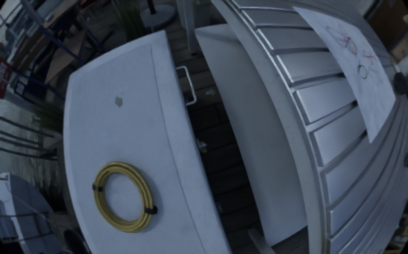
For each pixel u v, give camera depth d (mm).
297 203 592
